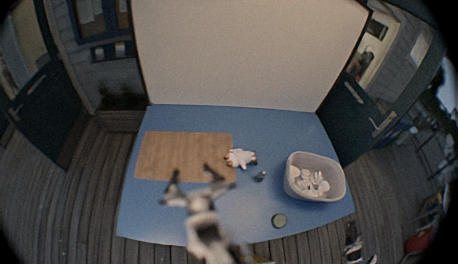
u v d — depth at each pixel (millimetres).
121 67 1316
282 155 877
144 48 707
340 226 1134
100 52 1090
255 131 977
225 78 912
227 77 907
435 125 1265
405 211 1047
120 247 884
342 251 931
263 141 931
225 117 1028
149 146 818
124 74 1381
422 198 1087
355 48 654
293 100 1070
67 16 695
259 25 647
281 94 1024
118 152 1496
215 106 1088
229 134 934
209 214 249
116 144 1556
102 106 1484
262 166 818
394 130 1467
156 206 619
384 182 1481
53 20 633
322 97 1042
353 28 565
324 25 598
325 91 991
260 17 611
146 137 854
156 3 523
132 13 537
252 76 904
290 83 945
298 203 685
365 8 431
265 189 732
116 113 1410
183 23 627
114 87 1490
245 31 676
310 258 948
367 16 467
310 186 713
